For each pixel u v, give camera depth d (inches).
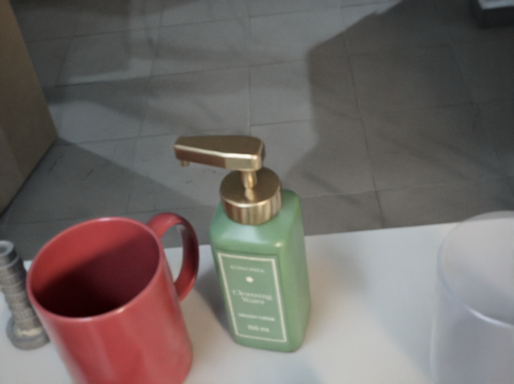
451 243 20.74
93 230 17.72
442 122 72.81
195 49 89.30
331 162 70.20
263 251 16.03
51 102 84.12
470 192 64.84
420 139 71.21
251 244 16.02
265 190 15.88
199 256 19.69
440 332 18.52
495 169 66.71
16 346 19.62
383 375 17.77
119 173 72.78
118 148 75.94
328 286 20.08
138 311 15.69
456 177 66.53
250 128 75.83
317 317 19.33
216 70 85.12
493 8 83.17
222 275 17.00
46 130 76.02
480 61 80.08
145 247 17.80
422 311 19.07
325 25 89.98
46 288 17.27
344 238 21.38
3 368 19.29
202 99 80.92
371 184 67.18
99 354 16.02
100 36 94.66
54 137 77.65
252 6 95.94
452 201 64.25
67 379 18.78
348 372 17.95
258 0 97.01
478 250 20.42
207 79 83.89
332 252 21.02
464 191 65.02
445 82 77.90
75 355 16.21
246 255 16.22
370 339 18.61
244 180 15.84
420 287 19.68
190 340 18.82
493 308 18.88
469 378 17.43
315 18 91.57
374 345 18.46
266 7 95.29
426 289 19.60
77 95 84.59
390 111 75.19
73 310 18.57
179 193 69.42
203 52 88.54
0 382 18.96
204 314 19.86
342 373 17.95
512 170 66.34
